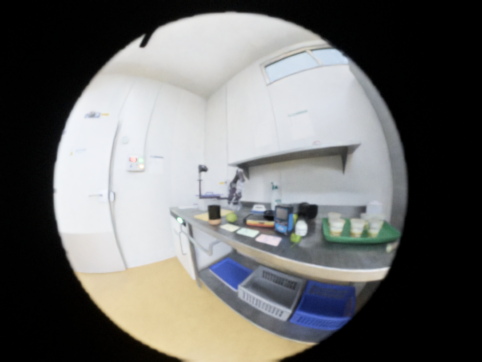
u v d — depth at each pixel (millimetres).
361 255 129
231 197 1022
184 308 550
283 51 594
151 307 439
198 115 1774
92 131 489
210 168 1759
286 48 539
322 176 665
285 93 784
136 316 254
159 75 961
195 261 826
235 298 562
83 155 450
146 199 1200
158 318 351
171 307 523
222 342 250
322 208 617
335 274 138
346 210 481
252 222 548
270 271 694
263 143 1041
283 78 748
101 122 562
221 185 1557
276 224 443
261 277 749
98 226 617
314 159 703
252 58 878
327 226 394
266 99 953
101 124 571
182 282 891
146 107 1066
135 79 756
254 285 677
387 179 231
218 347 198
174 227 1175
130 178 1039
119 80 539
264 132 1021
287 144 862
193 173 1751
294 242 311
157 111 1210
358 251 151
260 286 657
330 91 457
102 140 638
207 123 1846
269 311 402
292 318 278
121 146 909
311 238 330
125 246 905
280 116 874
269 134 982
